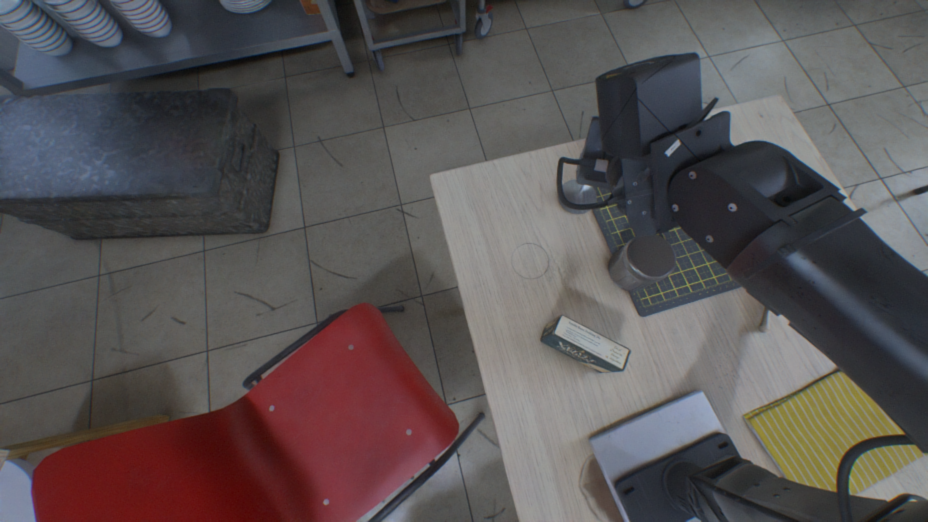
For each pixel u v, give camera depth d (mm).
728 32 1793
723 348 595
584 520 519
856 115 1635
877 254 193
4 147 1176
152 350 1313
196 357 1305
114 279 1398
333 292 1380
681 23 1812
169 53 1430
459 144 1589
